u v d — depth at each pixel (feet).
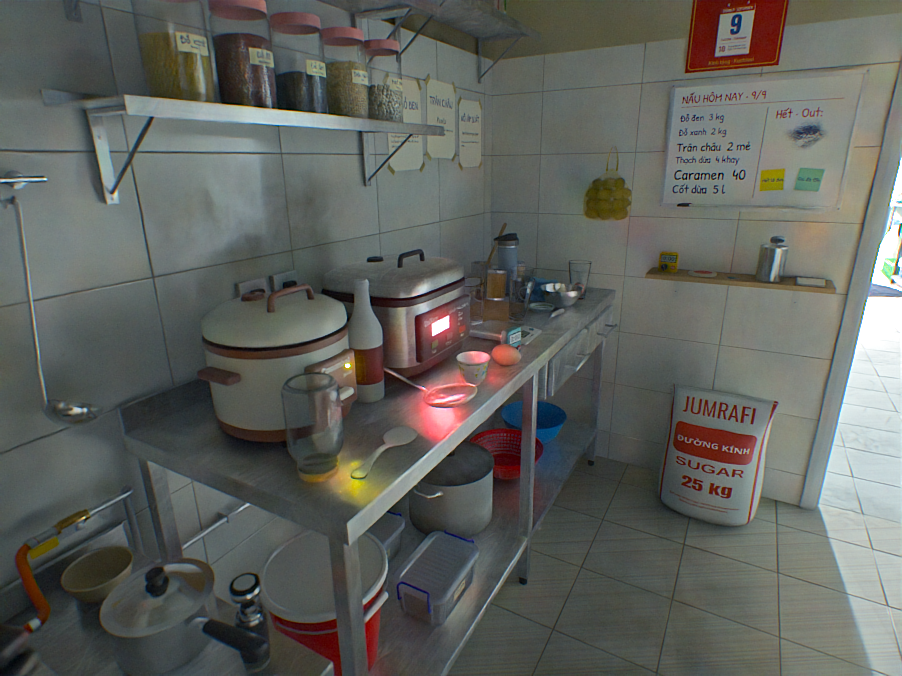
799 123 6.035
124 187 3.453
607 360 7.995
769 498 7.386
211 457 3.304
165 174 3.677
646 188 7.059
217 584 4.597
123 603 2.830
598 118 7.112
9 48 2.838
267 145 4.393
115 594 2.932
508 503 6.298
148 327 3.729
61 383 3.294
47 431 3.264
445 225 7.101
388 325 4.205
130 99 2.632
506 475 6.608
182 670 2.816
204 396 4.109
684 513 6.979
